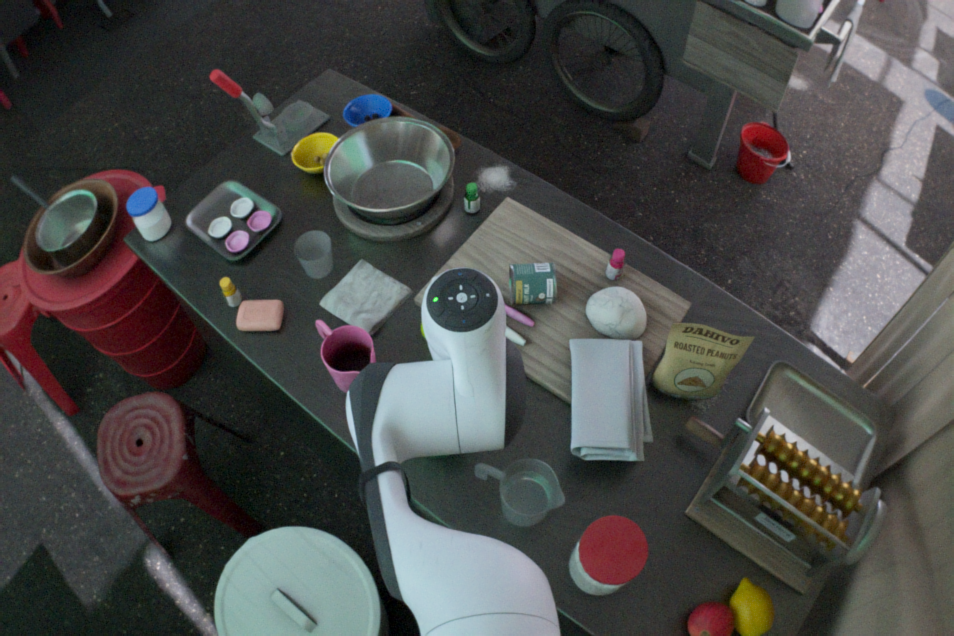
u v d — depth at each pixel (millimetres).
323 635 1290
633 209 2405
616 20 2195
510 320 1218
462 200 1387
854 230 2375
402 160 1439
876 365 1645
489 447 657
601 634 960
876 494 877
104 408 2022
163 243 1351
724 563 1008
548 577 1009
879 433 1110
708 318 1240
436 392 637
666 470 1093
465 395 632
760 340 1215
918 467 1050
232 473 1919
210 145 2625
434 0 2710
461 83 2770
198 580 1750
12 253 2381
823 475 916
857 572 1015
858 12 1830
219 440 1972
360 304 1253
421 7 3097
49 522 1812
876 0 3405
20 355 1738
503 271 1272
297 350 1215
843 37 1738
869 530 837
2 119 2884
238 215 1358
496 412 634
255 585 1342
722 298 1263
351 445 1123
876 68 2971
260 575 1354
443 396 635
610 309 1166
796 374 1161
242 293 1280
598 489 1080
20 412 2008
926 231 2387
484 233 1317
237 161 1466
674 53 2211
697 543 1028
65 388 2059
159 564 1768
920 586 786
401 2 3128
